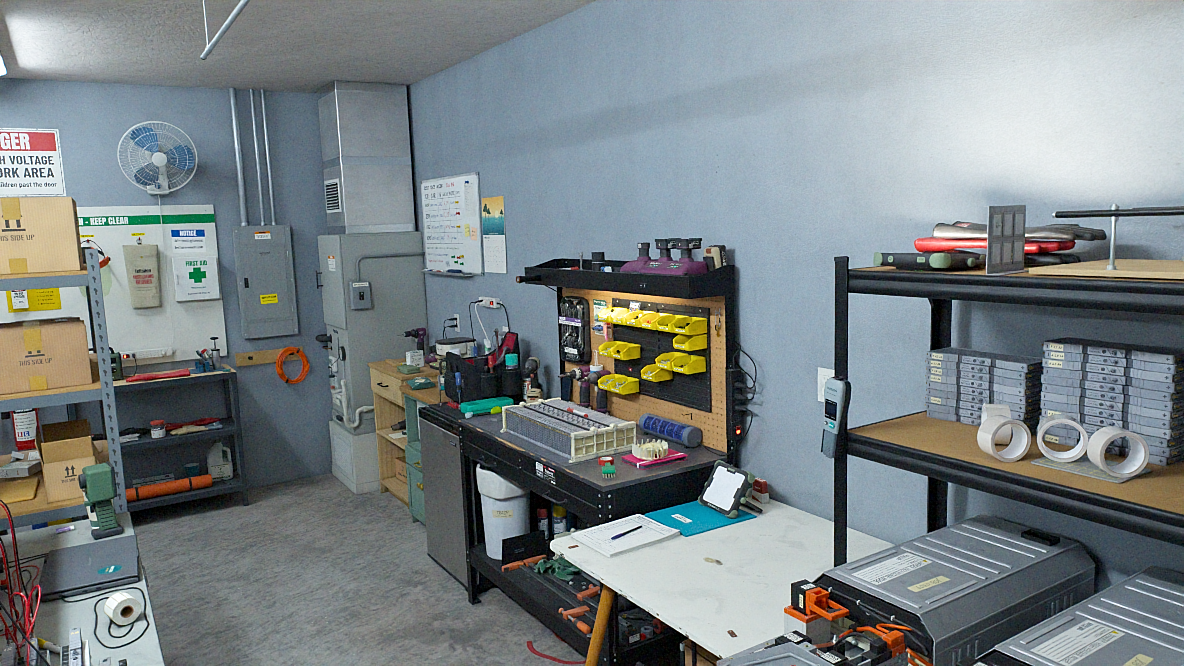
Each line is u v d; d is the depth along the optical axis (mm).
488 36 4230
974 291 1723
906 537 2511
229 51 4359
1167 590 1761
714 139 3060
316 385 5972
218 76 5037
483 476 3676
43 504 2710
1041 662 1506
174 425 5353
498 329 4798
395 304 5616
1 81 4831
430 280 5630
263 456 5821
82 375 2735
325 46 4323
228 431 5315
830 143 2604
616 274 3261
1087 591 1994
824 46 2585
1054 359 1885
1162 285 1425
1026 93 2066
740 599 2205
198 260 5388
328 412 6037
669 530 2675
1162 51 1805
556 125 4012
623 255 3640
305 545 4703
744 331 3028
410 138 5677
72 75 4843
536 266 3952
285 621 3794
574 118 3867
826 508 2775
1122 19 1865
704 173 3127
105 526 2498
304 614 3856
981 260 1852
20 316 4972
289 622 3783
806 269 2743
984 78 2154
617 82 3545
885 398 2525
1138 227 1881
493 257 4739
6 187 4889
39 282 2613
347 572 4311
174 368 5464
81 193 5094
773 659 1687
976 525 2164
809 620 1852
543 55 4049
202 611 3925
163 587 4210
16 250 2610
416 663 3387
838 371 2047
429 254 5567
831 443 2045
